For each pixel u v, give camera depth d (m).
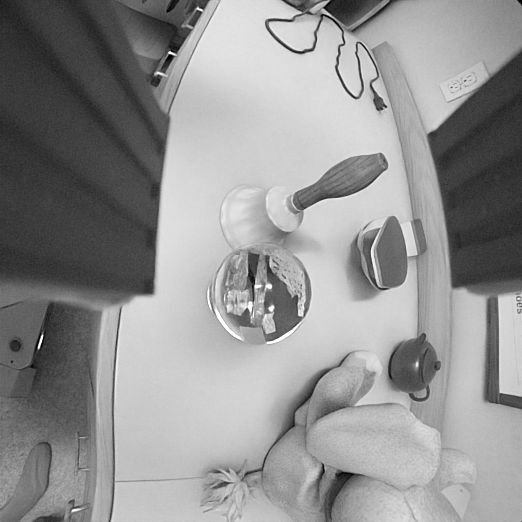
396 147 0.575
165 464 0.200
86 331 0.910
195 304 0.251
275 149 0.343
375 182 0.473
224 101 0.311
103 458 0.172
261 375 0.275
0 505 0.625
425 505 0.124
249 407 0.261
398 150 0.578
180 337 0.237
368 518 0.127
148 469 0.190
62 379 0.809
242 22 0.367
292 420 0.286
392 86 0.632
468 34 0.466
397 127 0.609
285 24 0.441
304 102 0.401
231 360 0.260
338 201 0.396
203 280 0.260
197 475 0.213
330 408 0.235
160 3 1.015
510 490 0.291
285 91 0.381
